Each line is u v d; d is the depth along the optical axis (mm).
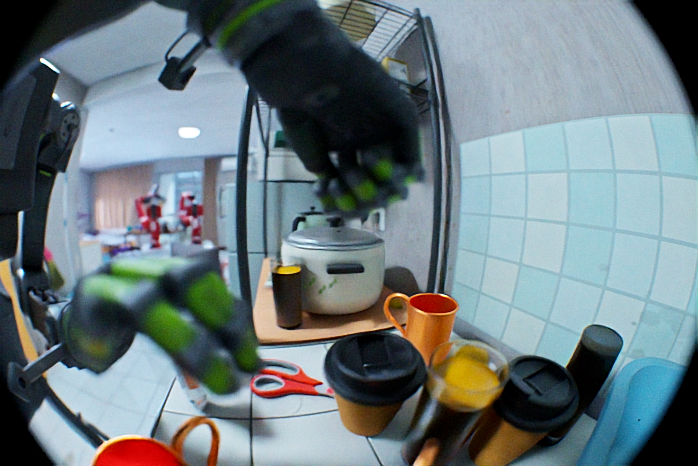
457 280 399
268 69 77
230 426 153
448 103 386
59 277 651
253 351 78
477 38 256
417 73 467
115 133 1878
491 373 116
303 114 114
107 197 3419
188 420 81
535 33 140
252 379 244
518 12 143
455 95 361
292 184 1004
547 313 202
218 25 54
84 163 2444
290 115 112
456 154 390
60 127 107
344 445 149
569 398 59
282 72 78
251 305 329
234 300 96
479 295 340
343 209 135
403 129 120
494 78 257
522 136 238
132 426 386
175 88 115
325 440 156
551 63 143
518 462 72
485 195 329
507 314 274
